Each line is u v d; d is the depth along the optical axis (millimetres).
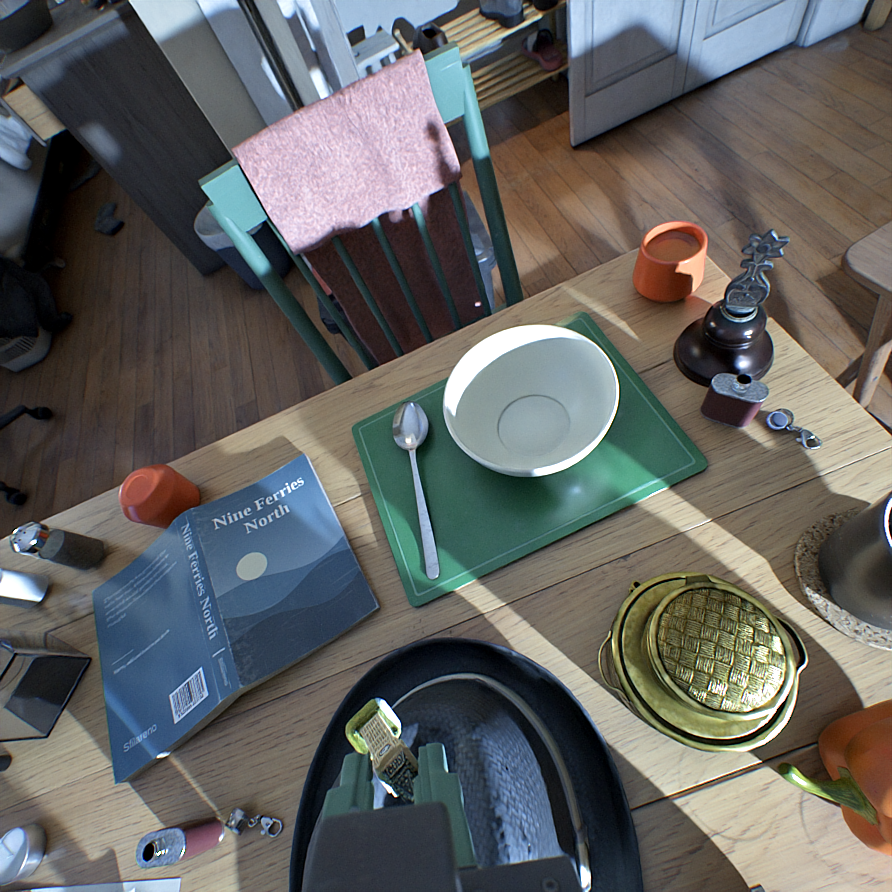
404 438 493
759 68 1719
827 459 385
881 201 1332
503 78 1844
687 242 462
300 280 1877
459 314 974
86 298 2255
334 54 1076
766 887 286
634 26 1515
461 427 435
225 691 392
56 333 2185
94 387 1920
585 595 388
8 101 1470
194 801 396
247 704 421
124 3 1335
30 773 447
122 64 1447
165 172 1712
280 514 489
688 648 239
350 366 1592
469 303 958
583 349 421
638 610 302
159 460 1633
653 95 1714
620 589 383
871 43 1624
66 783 433
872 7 1616
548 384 461
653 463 416
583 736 340
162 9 1135
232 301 1934
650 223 1524
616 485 416
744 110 1642
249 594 442
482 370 458
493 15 1657
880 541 268
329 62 1022
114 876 387
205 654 416
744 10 1586
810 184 1424
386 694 391
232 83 1289
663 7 1497
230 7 1155
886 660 319
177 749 420
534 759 294
